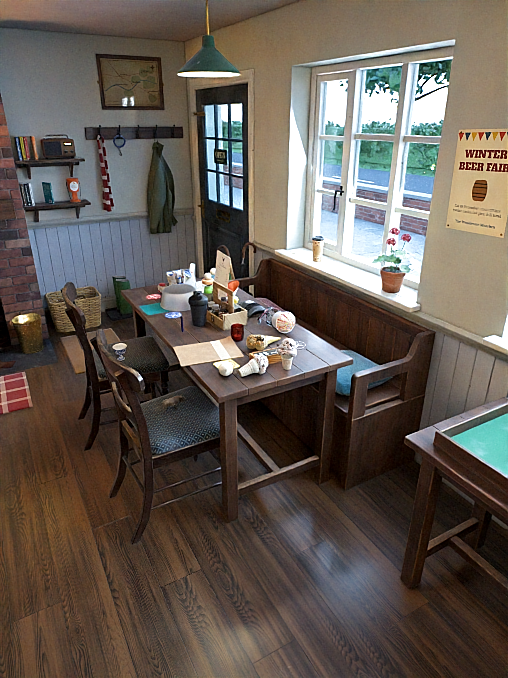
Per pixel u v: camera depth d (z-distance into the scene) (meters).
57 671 1.673
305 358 2.220
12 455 2.746
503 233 1.978
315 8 2.694
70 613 1.869
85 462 2.690
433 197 2.250
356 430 2.345
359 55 2.500
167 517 2.319
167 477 2.578
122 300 4.571
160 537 2.208
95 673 1.667
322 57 2.725
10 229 3.739
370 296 2.743
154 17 3.266
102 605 1.900
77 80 3.972
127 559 2.098
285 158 3.251
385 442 2.502
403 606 1.896
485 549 2.147
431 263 2.339
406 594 1.944
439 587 1.973
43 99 3.904
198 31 3.790
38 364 3.748
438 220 2.251
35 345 3.901
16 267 3.860
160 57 4.193
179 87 4.381
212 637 1.783
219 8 3.000
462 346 2.277
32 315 3.972
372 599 1.923
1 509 2.367
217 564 2.074
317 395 2.568
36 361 3.784
